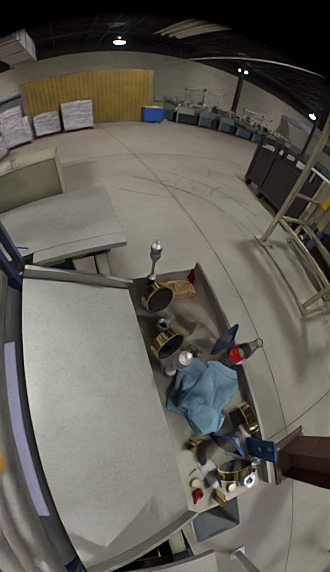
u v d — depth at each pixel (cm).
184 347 62.3
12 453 20.8
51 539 18.6
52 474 25.7
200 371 59.0
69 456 28.9
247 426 44.2
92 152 262.6
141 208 178.7
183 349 62.1
